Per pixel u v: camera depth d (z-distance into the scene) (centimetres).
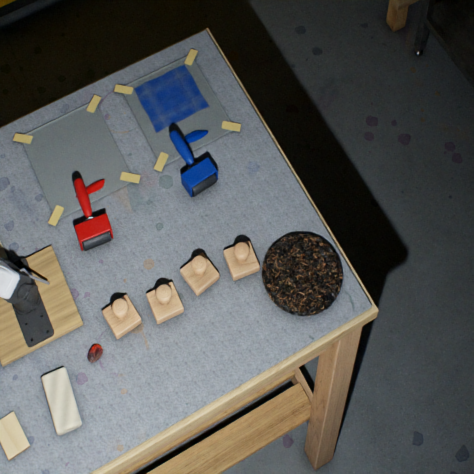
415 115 353.0
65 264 220.2
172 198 229.0
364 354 305.2
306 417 268.4
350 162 342.6
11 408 202.6
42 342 209.0
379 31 374.0
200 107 241.8
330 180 338.8
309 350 210.1
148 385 205.1
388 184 337.7
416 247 324.7
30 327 209.7
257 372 206.4
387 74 363.0
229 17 378.4
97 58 368.5
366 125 350.9
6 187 231.1
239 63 366.3
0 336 209.8
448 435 291.2
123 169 233.3
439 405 296.1
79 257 221.1
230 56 368.1
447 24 348.7
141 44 371.8
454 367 302.4
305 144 346.8
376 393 298.4
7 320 211.8
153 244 222.6
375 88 359.6
